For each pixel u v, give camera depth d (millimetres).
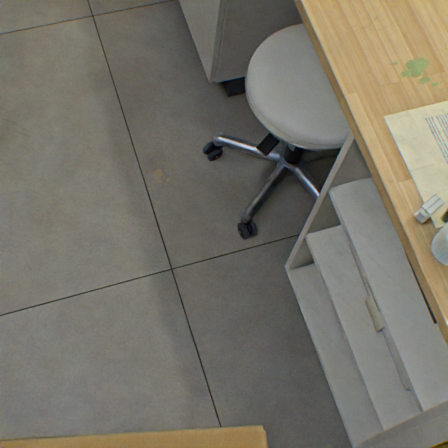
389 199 1140
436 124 1199
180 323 1935
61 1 2336
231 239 2046
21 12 2305
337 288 1626
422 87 1228
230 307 1964
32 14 2306
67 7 2328
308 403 1876
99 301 1942
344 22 1271
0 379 1838
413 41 1267
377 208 1444
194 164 2133
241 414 1851
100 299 1944
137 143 2147
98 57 2259
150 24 2327
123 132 2158
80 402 1831
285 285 2003
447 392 1304
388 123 1192
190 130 2179
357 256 1404
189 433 1326
